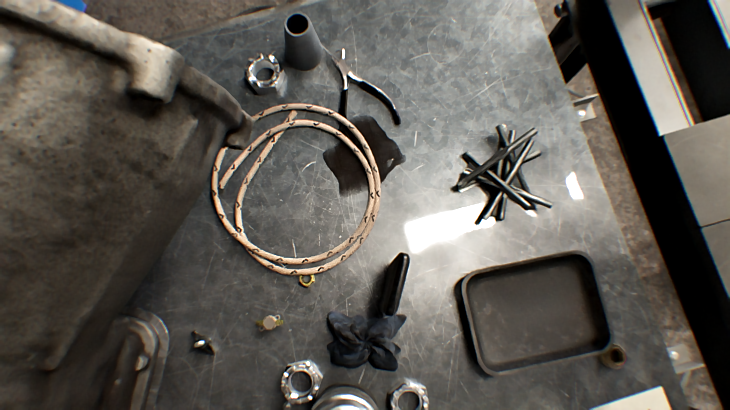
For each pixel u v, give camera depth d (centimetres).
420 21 76.1
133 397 59.7
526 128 73.5
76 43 31.6
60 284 37.6
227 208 71.9
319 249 71.0
